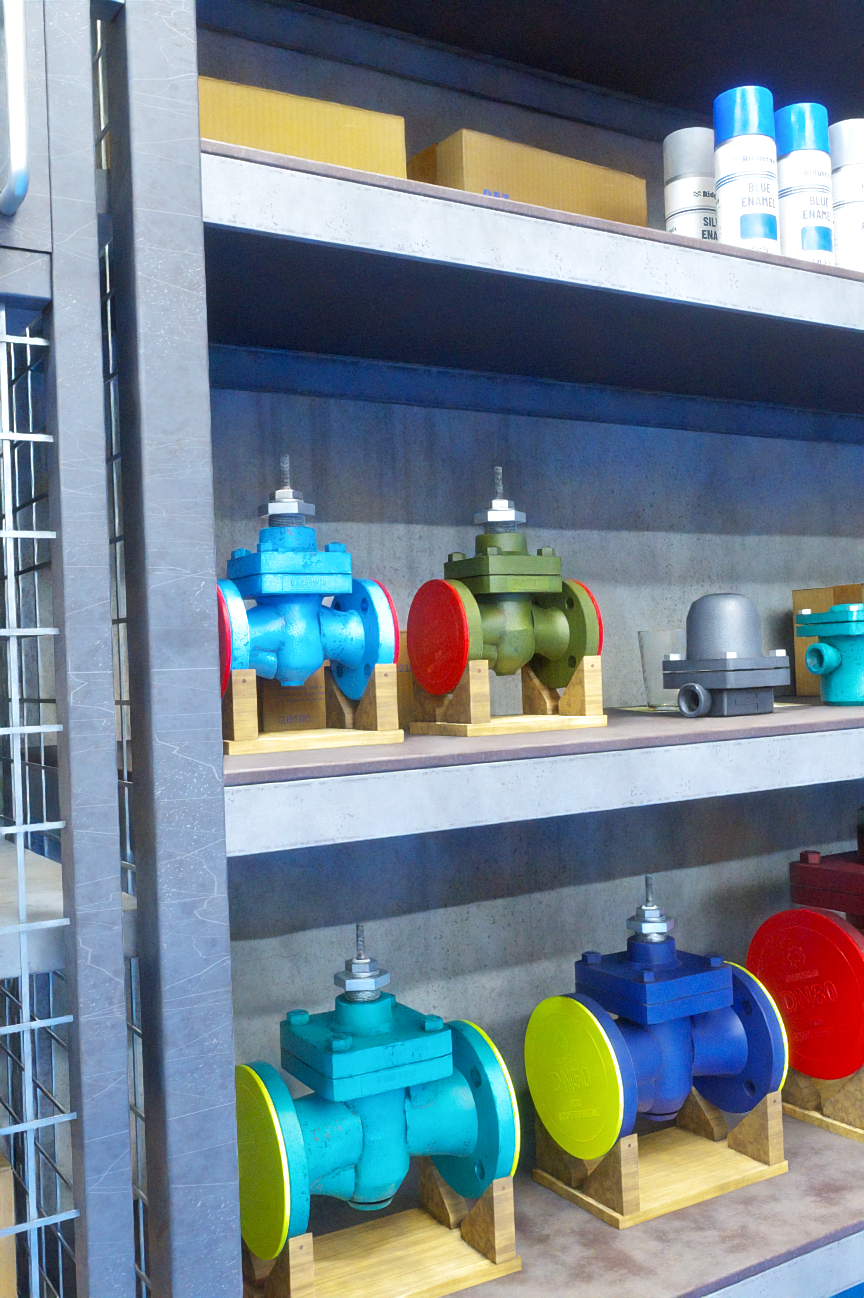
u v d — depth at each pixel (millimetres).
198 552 666
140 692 665
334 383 1496
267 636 1094
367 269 1168
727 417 1846
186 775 659
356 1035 1128
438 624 1210
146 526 652
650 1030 1312
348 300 1265
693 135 1375
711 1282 1118
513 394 1637
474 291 1251
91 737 633
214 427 1430
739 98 1281
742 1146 1366
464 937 1590
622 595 1748
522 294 1268
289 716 1264
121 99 665
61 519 629
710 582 1839
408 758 967
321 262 1143
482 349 1486
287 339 1406
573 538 1705
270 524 1125
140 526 658
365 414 1536
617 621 1742
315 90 1513
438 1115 1154
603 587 1730
